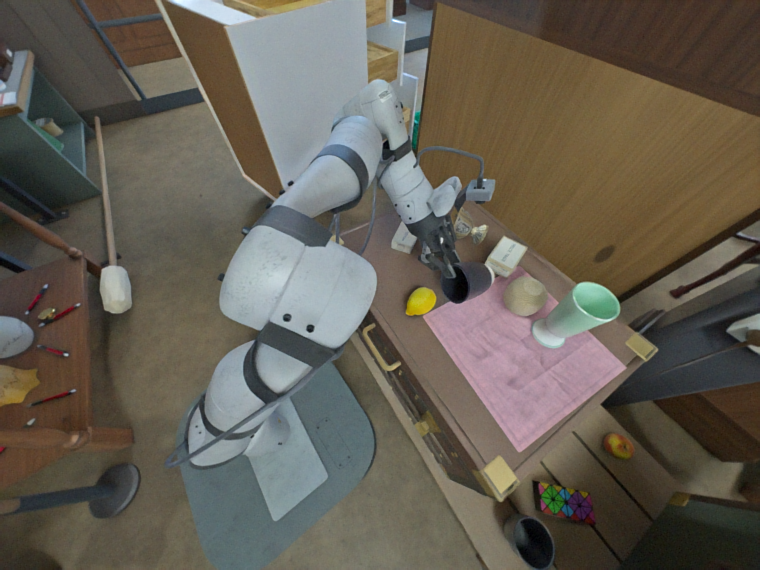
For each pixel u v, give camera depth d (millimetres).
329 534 832
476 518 641
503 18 833
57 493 717
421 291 527
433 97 1219
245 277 167
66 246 1158
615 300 413
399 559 802
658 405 1015
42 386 906
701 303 863
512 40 840
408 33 3404
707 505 586
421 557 805
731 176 593
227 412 295
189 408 754
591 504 632
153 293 1305
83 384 910
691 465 931
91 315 1240
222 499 645
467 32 950
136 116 2220
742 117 547
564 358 503
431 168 1459
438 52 1088
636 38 620
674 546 556
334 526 842
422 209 444
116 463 931
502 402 461
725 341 617
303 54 983
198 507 637
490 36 890
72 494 748
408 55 2997
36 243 1479
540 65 806
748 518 512
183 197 1689
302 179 232
